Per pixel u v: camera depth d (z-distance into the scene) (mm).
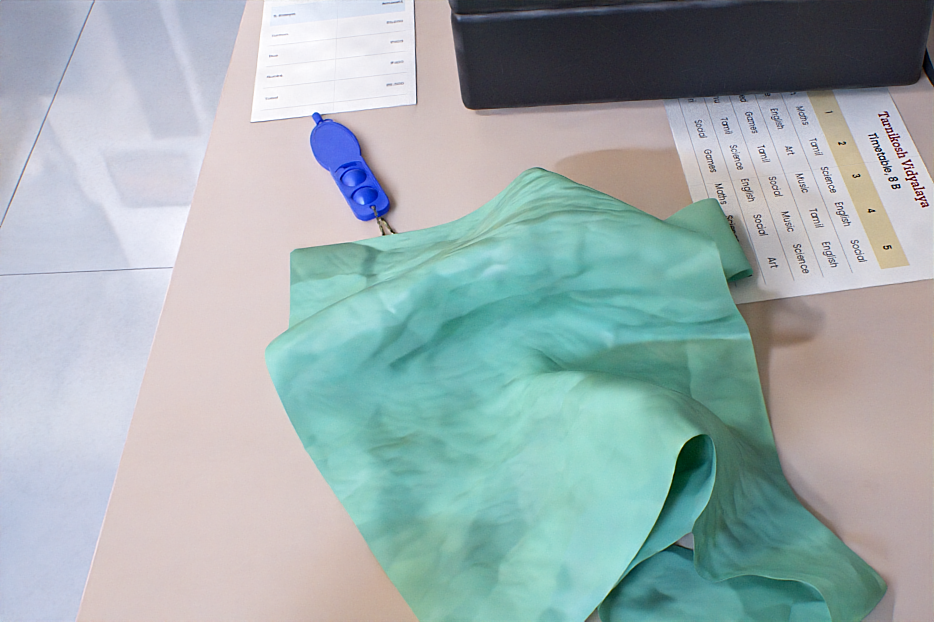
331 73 927
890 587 608
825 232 770
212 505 680
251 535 665
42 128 2160
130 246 1938
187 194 2007
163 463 702
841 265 750
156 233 1953
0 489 1649
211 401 729
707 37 819
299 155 870
